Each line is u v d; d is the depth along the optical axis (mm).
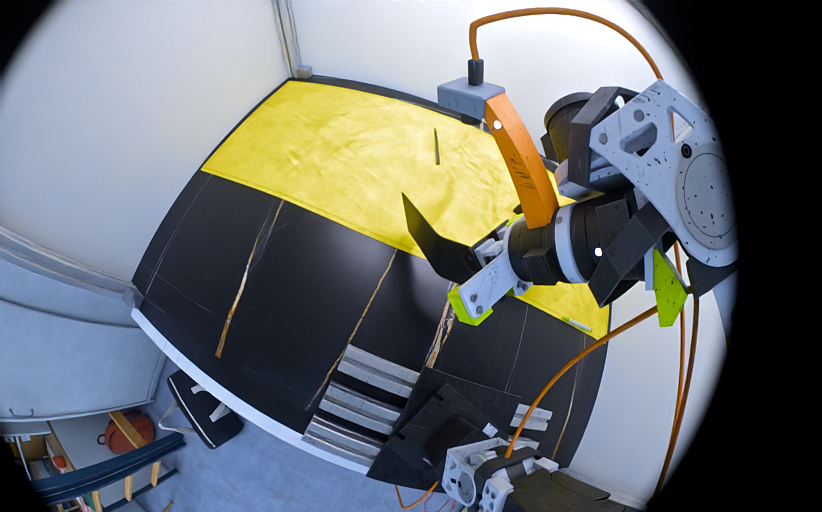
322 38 461
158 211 415
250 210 431
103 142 214
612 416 176
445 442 216
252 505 796
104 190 257
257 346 347
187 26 219
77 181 191
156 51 205
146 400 950
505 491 84
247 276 386
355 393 306
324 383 326
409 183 439
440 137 486
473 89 100
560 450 229
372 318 358
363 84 571
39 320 274
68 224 196
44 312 307
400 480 228
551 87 296
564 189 93
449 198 422
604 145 51
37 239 131
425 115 515
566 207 99
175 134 368
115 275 339
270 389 323
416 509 781
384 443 277
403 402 311
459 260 259
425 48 394
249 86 488
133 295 343
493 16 59
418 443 242
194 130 412
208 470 874
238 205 436
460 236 399
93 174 220
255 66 459
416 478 227
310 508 811
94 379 551
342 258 392
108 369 653
